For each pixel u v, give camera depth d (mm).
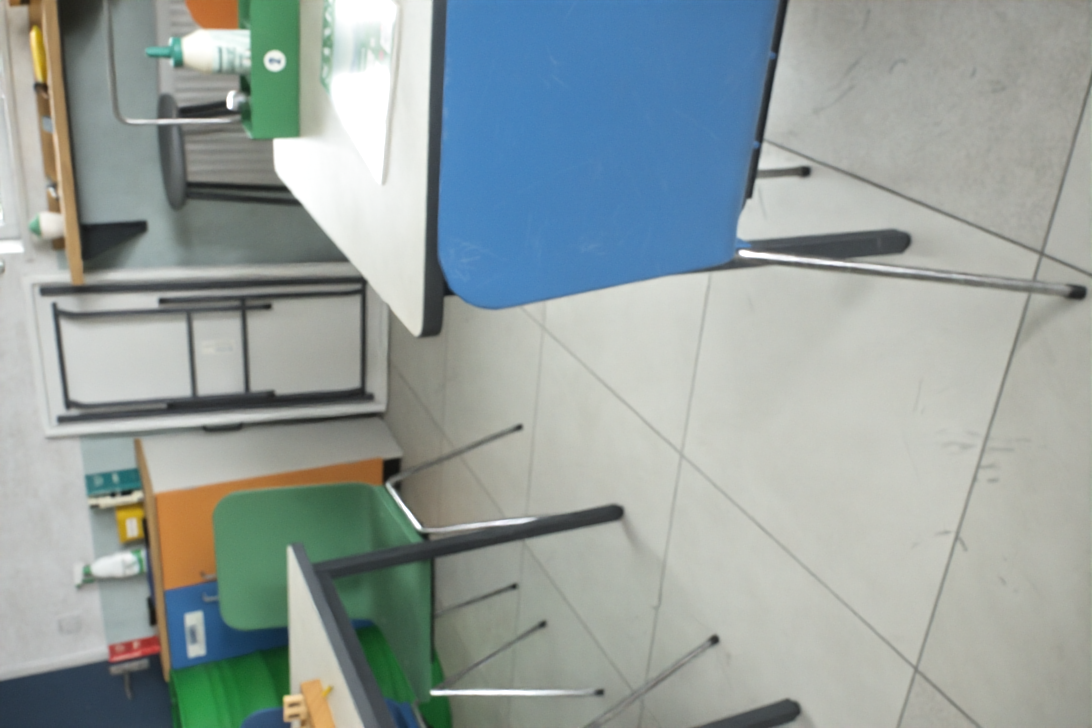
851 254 1434
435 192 1087
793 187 1691
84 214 3399
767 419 1825
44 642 3994
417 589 2324
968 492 1436
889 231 1469
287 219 3698
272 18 1464
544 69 830
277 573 2624
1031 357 1316
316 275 3688
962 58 1357
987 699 1445
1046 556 1329
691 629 2143
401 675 3688
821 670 1774
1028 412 1329
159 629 3736
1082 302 1240
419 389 3608
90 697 4190
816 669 1786
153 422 3712
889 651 1616
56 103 2906
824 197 1627
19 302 3426
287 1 1461
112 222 3441
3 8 3028
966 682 1478
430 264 1119
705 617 2088
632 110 902
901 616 1583
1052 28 1229
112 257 3496
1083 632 1290
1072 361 1262
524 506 2873
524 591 2946
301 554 2026
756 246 1359
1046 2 1232
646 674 2345
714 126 974
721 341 1923
